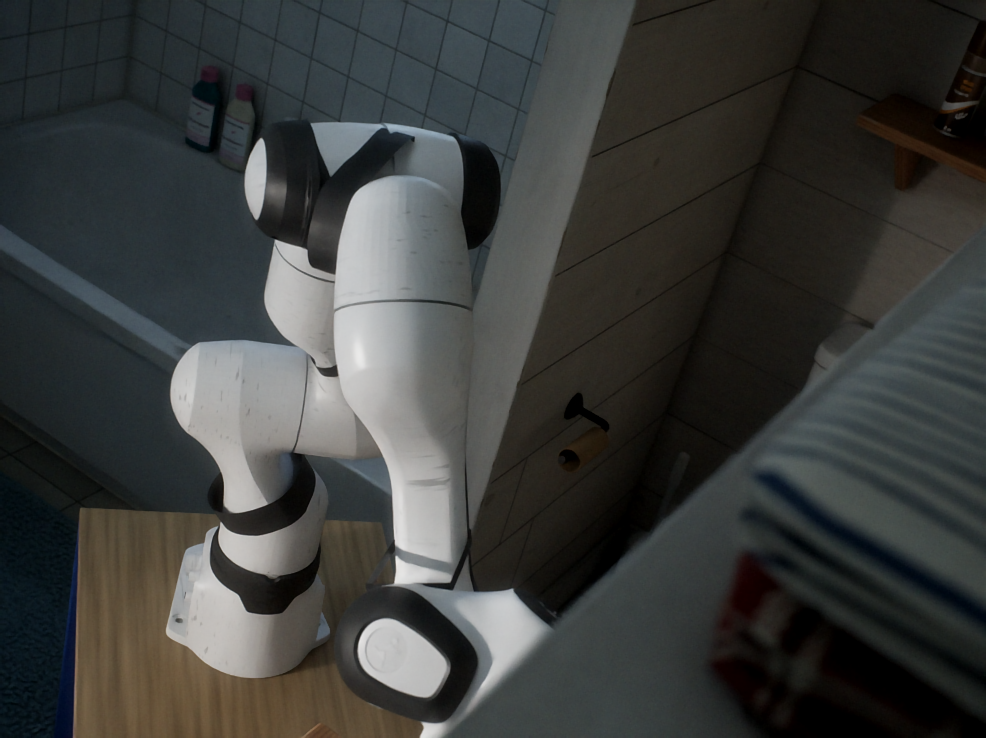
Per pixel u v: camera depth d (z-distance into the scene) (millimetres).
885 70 2540
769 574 334
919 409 349
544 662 339
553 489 2632
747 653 335
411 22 3045
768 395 2892
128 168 3486
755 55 2400
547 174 2034
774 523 312
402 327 1071
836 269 2720
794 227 2738
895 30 2507
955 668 299
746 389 2915
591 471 2784
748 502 327
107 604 1627
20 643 2570
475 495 2316
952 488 320
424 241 1086
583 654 344
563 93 1975
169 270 3519
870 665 314
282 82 3295
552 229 2061
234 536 1513
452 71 3030
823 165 2664
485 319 2183
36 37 3249
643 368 2741
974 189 2527
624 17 1886
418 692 1030
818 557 306
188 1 3367
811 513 304
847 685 313
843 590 304
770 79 2532
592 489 2852
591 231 2158
